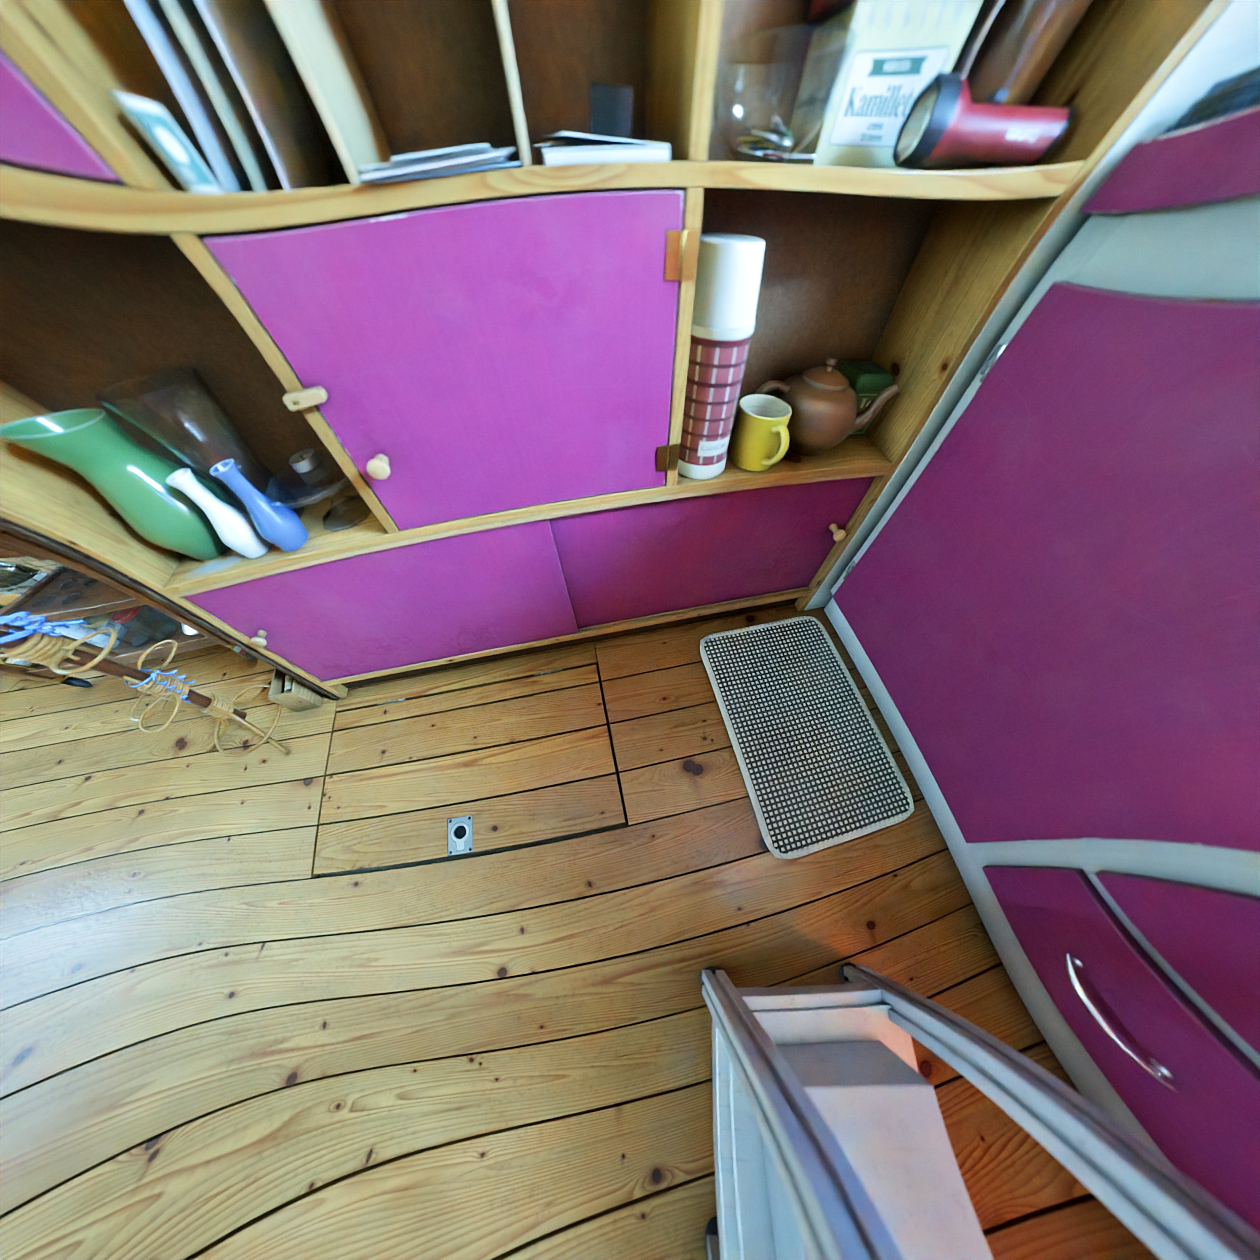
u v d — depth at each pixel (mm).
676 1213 409
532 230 260
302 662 702
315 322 273
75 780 733
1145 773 323
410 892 639
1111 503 319
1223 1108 330
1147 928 338
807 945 585
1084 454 332
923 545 581
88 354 338
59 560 546
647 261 295
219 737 767
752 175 250
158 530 402
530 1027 528
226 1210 424
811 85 276
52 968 556
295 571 506
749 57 274
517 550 583
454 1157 437
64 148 190
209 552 468
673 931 608
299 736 804
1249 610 255
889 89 267
